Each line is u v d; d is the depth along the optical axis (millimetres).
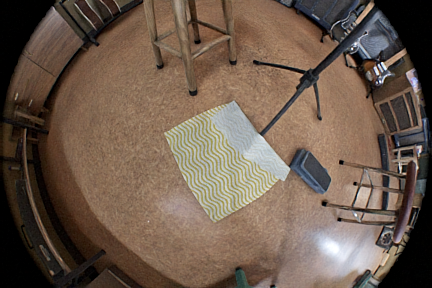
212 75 503
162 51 525
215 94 490
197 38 488
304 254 394
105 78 504
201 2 633
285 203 436
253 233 418
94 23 359
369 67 384
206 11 598
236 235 417
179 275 377
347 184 447
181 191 438
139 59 518
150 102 481
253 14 608
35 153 361
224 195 437
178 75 501
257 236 416
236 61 500
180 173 446
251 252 404
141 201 427
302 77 284
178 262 390
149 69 507
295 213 430
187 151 456
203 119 473
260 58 526
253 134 423
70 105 482
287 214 430
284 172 450
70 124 463
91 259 247
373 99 533
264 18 604
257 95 494
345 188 444
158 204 428
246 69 512
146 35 553
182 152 455
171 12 601
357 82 570
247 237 416
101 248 369
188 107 480
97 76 508
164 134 464
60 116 470
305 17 687
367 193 436
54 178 405
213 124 471
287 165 457
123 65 514
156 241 403
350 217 416
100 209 409
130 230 404
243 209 433
